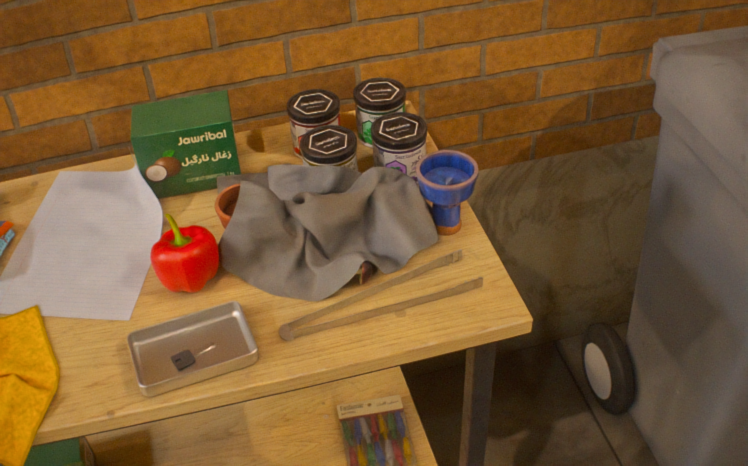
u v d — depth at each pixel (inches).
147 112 44.52
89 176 47.60
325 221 39.82
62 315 39.15
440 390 71.33
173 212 44.73
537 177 61.02
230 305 38.37
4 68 44.44
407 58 51.41
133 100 48.17
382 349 36.85
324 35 48.84
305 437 58.05
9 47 43.73
